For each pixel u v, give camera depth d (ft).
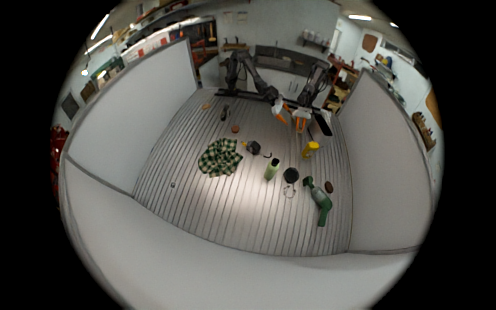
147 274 0.256
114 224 0.464
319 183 2.061
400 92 2.742
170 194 1.931
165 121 2.621
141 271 0.247
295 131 2.722
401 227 0.423
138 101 1.618
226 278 0.570
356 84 1.956
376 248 0.699
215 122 2.753
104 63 4.012
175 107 2.845
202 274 0.533
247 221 1.754
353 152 2.182
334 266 0.777
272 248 1.523
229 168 2.134
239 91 3.290
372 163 1.494
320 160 2.315
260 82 2.175
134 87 1.390
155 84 1.886
